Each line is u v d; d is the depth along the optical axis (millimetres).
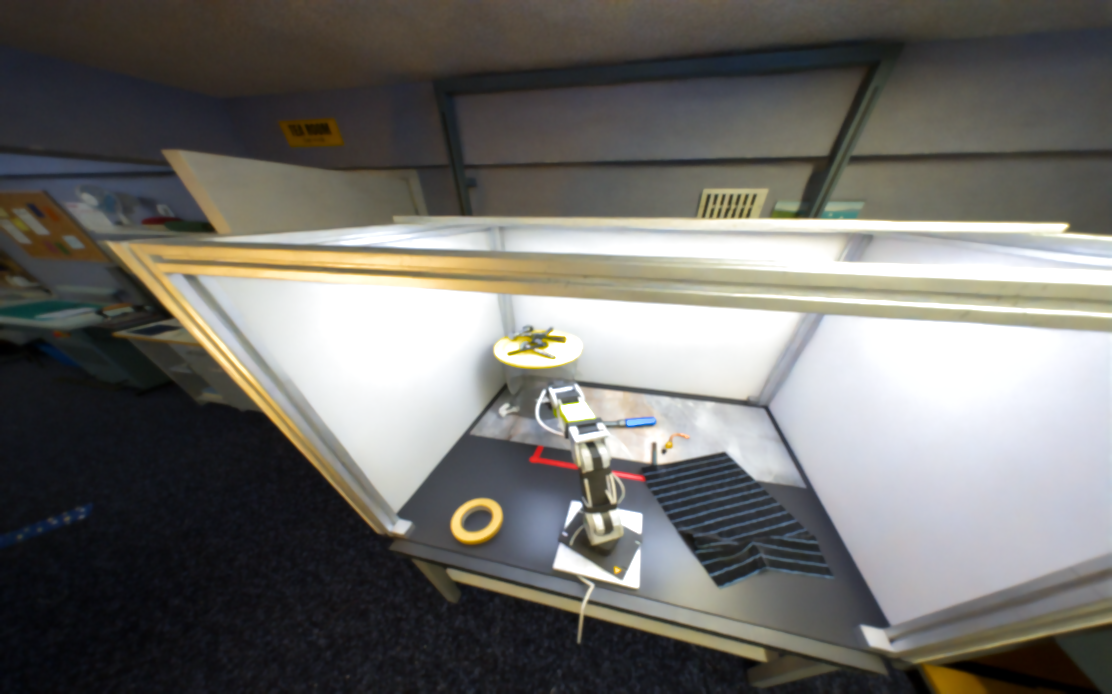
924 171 1093
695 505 881
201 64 1032
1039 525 441
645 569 729
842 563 743
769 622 637
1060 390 442
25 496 1685
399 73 1098
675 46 904
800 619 642
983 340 550
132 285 2359
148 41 886
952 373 593
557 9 734
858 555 739
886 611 647
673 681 1040
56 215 2132
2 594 1264
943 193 1118
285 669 1063
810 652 597
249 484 1762
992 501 499
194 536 1486
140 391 2568
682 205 1315
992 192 1090
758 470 999
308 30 827
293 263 306
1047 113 906
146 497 1682
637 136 1141
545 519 844
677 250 1036
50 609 1218
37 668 1064
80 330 2110
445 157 1324
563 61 1001
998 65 871
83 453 1975
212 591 1276
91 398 2530
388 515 774
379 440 754
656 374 1383
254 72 1094
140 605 1231
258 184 820
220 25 805
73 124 1036
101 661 1080
